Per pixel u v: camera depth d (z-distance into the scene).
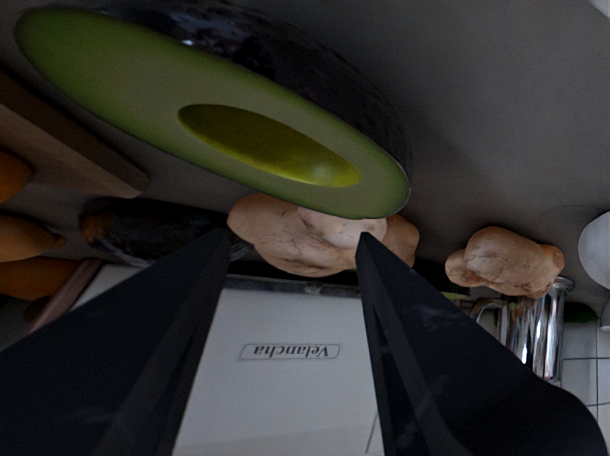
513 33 0.087
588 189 0.169
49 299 0.228
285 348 0.270
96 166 0.123
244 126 0.087
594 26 0.085
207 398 0.236
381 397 0.065
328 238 0.143
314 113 0.068
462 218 0.202
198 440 0.226
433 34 0.087
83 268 0.222
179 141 0.079
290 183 0.102
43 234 0.194
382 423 0.065
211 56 0.054
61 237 0.204
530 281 0.231
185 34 0.052
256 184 0.103
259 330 0.265
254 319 0.265
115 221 0.166
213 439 0.231
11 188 0.112
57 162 0.115
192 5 0.054
